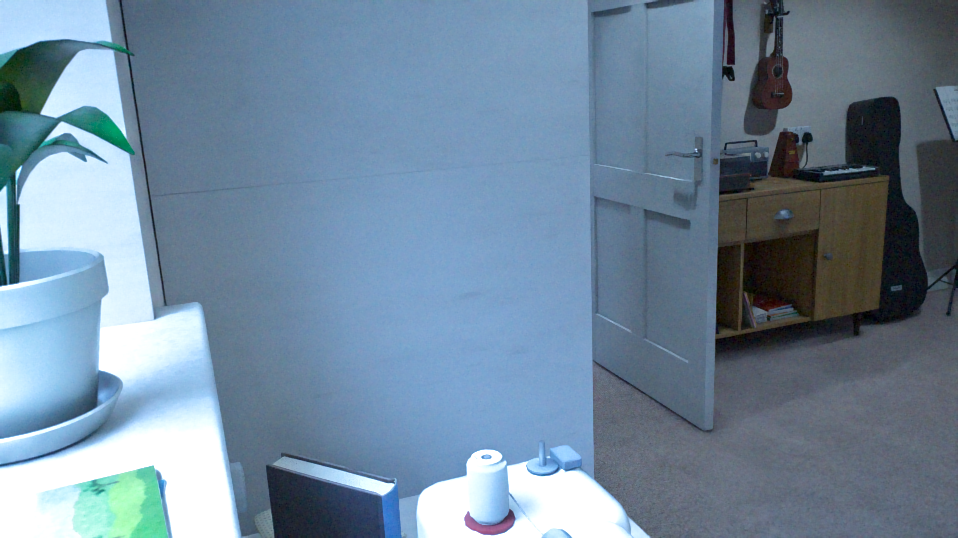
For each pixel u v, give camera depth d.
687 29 2.712
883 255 3.924
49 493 0.427
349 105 1.074
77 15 0.676
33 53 0.429
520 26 1.138
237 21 1.001
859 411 3.019
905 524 2.285
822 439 2.814
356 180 1.098
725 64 3.688
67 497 0.422
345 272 1.120
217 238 1.047
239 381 1.098
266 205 1.061
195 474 0.448
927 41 4.104
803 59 3.843
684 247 2.894
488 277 1.203
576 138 1.208
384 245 1.133
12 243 0.474
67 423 0.476
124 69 0.844
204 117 1.010
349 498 0.733
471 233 1.178
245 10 1.002
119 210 0.719
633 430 2.955
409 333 1.175
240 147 1.034
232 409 1.102
